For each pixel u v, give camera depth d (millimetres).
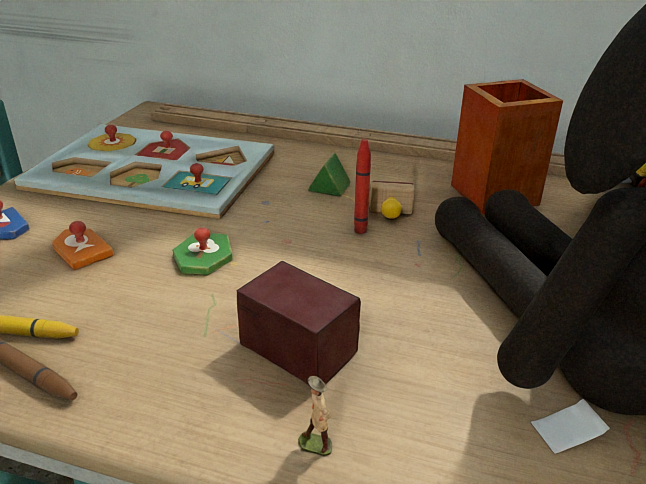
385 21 772
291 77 850
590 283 343
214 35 853
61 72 964
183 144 748
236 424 396
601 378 384
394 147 760
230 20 835
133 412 403
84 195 650
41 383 411
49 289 517
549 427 394
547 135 606
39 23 930
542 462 373
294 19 807
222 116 833
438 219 571
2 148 812
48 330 457
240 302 436
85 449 380
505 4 721
